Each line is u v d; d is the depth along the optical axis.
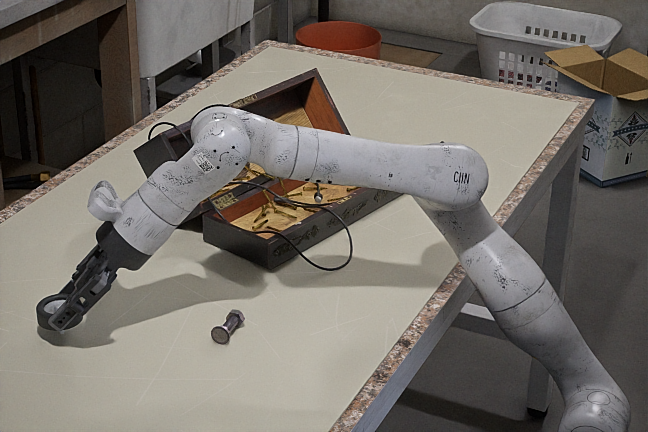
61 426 1.461
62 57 3.141
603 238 3.452
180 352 1.602
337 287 1.753
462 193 1.606
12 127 3.491
